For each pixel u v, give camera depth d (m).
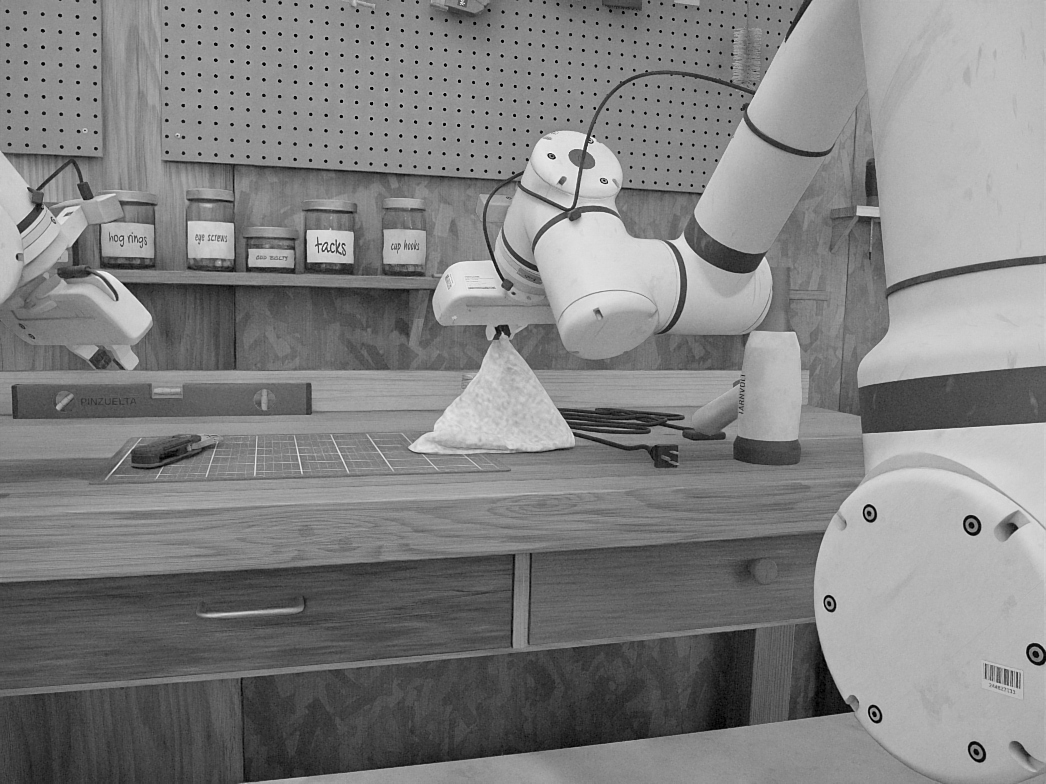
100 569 0.776
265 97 1.417
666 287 0.863
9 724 1.435
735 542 1.078
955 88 0.426
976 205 0.420
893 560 0.434
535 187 0.891
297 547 0.825
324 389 1.463
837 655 0.470
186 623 0.900
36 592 0.855
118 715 1.485
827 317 1.797
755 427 1.077
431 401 1.518
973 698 0.393
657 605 1.057
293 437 1.181
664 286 0.862
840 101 0.740
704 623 1.080
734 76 1.602
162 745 1.513
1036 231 0.409
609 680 1.751
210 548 0.802
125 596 0.880
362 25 1.447
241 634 0.918
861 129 1.769
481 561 0.986
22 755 1.447
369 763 1.627
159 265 1.421
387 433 1.236
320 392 1.462
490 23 1.507
